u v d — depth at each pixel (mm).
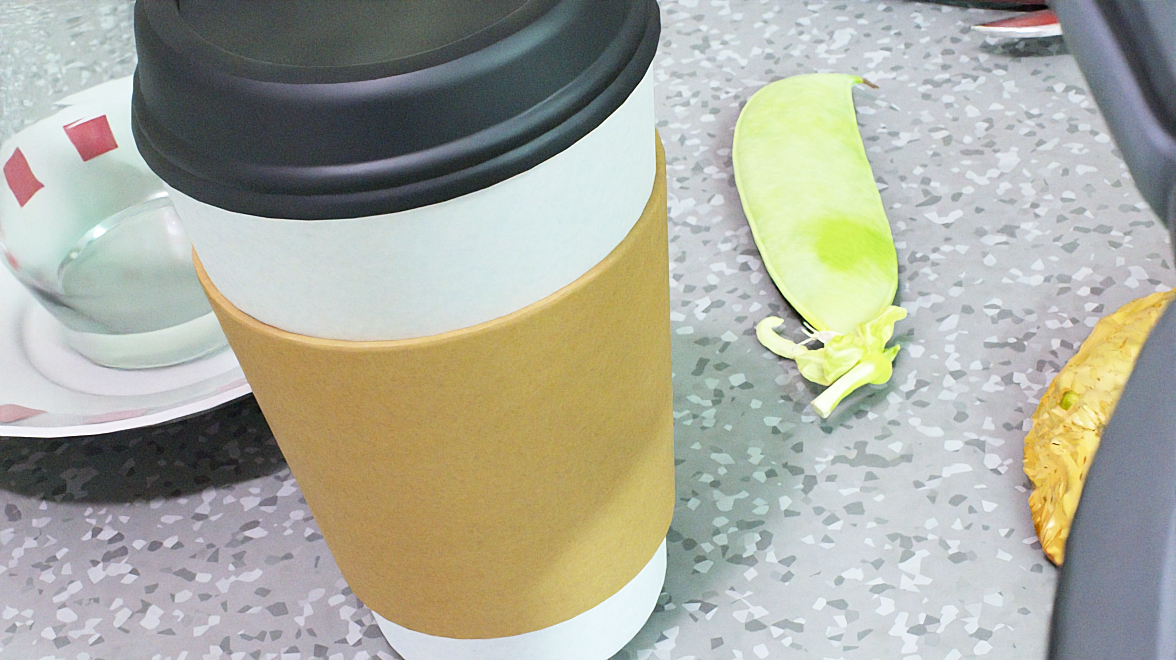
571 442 282
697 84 434
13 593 351
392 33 257
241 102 249
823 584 325
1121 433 88
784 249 377
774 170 394
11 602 350
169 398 365
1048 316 364
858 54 434
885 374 350
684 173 412
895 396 355
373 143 247
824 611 321
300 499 358
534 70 251
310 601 339
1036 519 323
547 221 260
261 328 271
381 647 330
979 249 380
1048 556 319
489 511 285
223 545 352
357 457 281
